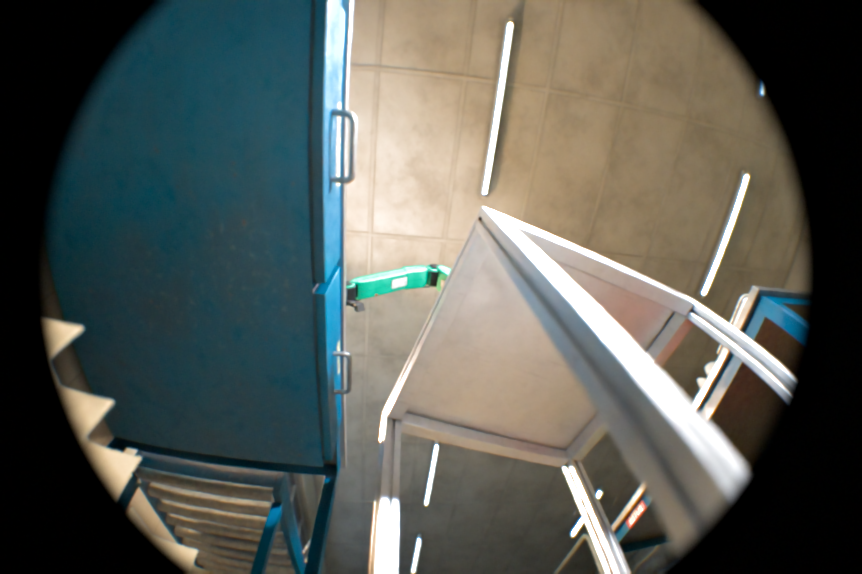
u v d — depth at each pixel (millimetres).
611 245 2777
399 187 2521
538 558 4971
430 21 2083
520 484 4037
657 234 2752
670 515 140
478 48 2161
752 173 2549
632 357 232
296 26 388
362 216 2599
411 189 2530
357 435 3552
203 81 406
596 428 862
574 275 711
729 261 2888
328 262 547
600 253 2797
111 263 501
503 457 3796
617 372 212
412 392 774
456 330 755
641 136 2422
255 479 917
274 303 542
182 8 364
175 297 531
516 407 858
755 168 2530
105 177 446
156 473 887
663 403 175
